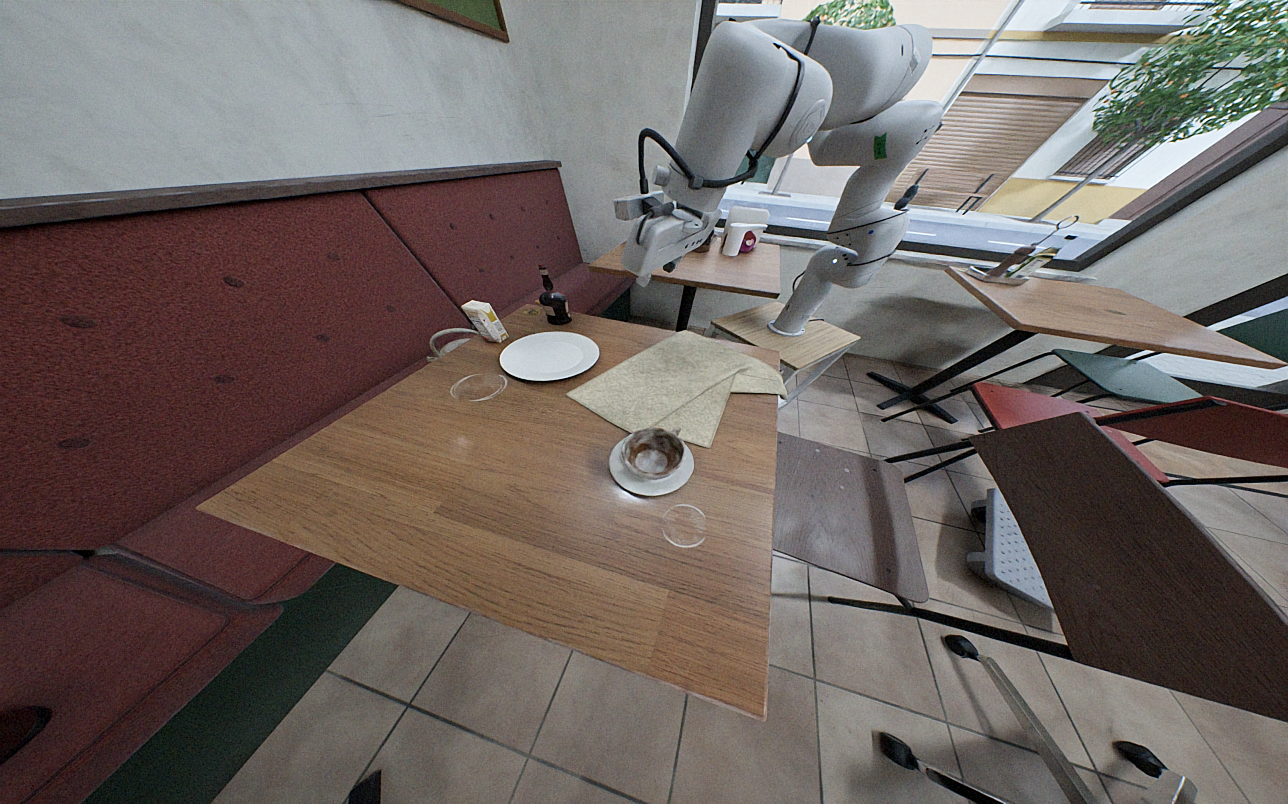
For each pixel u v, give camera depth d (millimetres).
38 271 390
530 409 452
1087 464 425
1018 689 719
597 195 1390
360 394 795
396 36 685
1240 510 1148
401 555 293
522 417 439
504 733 619
